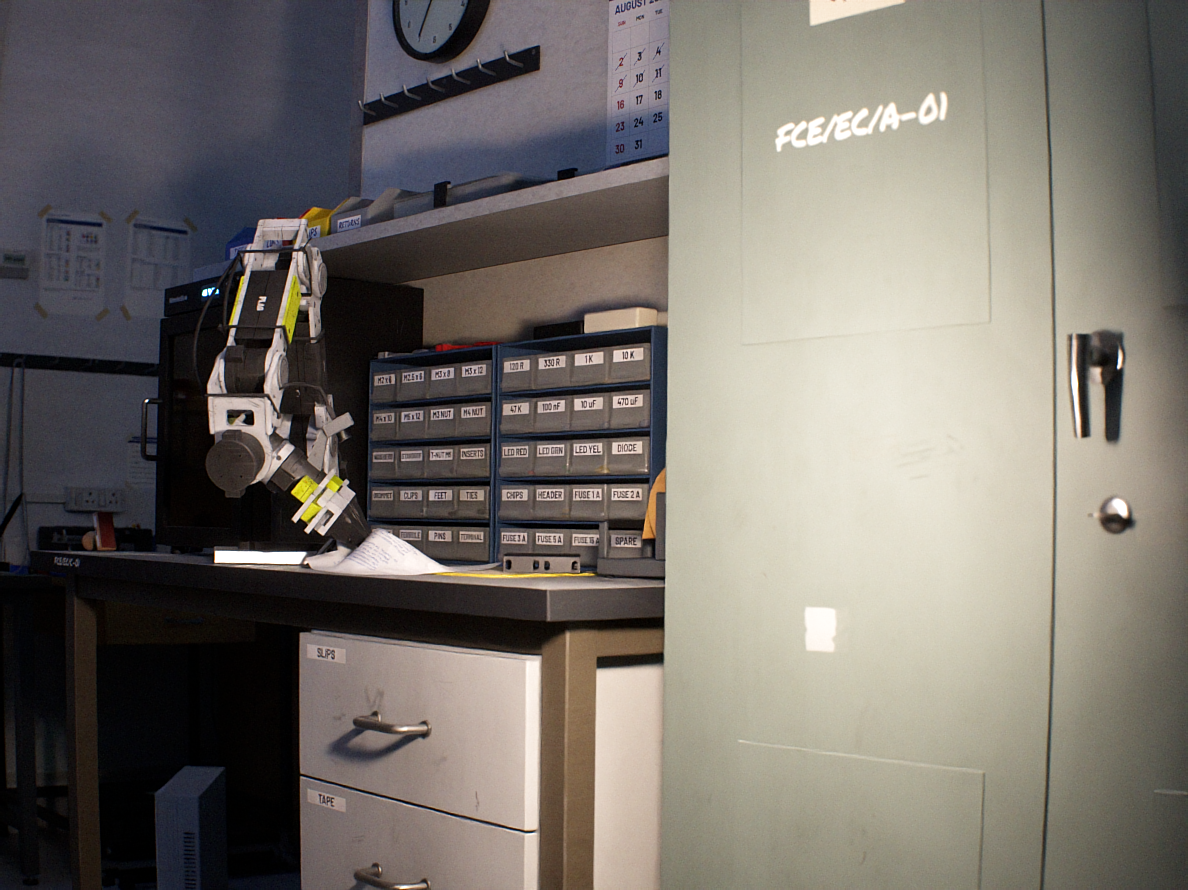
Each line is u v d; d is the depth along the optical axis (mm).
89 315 4593
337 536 1961
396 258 2460
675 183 1594
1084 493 1235
